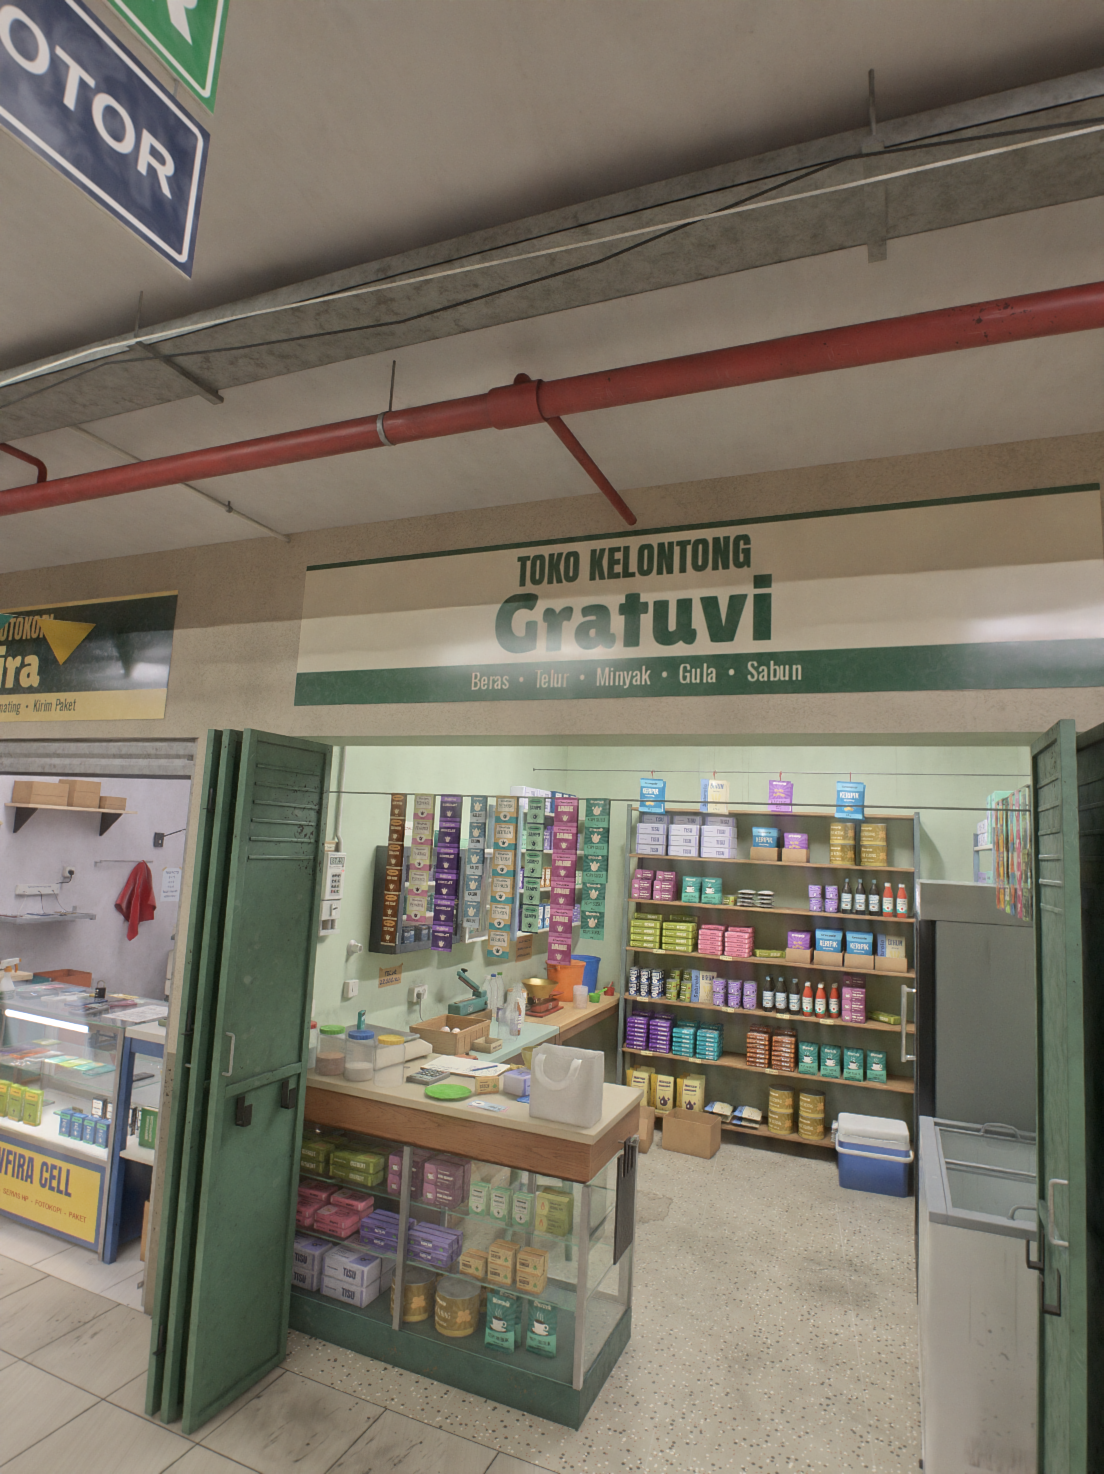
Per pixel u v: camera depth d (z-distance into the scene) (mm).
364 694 2967
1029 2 1073
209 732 2705
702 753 5810
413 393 2157
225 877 2661
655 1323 3108
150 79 678
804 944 5080
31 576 3834
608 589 2644
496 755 5110
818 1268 3585
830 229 1352
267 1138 2703
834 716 2318
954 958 3222
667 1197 4270
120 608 3548
